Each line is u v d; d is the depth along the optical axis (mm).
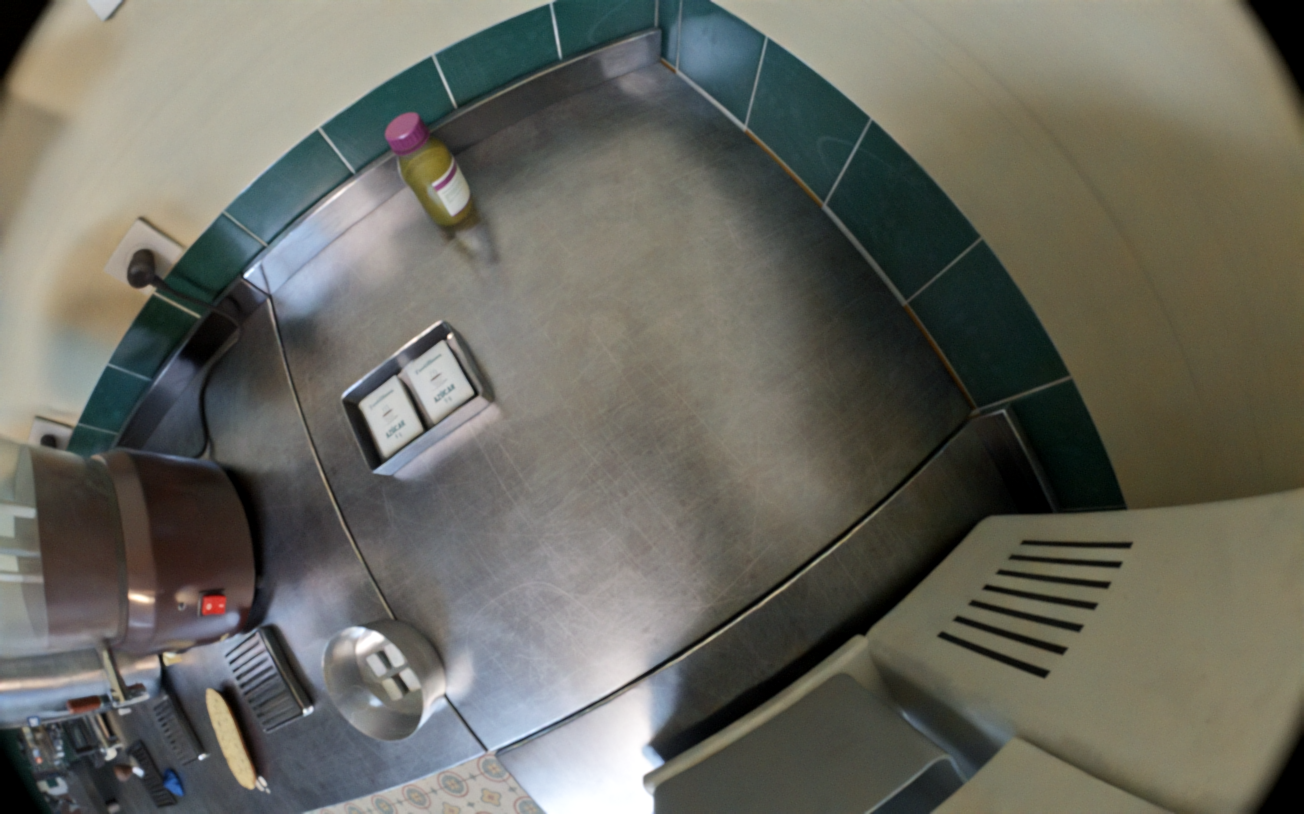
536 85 460
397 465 402
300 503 406
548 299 448
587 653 382
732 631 386
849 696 286
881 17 235
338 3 225
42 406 192
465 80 410
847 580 394
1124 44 83
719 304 447
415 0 277
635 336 440
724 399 428
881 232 418
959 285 361
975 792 123
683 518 407
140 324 309
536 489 412
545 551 401
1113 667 115
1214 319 119
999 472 411
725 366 435
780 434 422
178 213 269
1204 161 77
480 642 383
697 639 386
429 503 408
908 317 447
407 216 473
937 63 228
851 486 412
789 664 379
